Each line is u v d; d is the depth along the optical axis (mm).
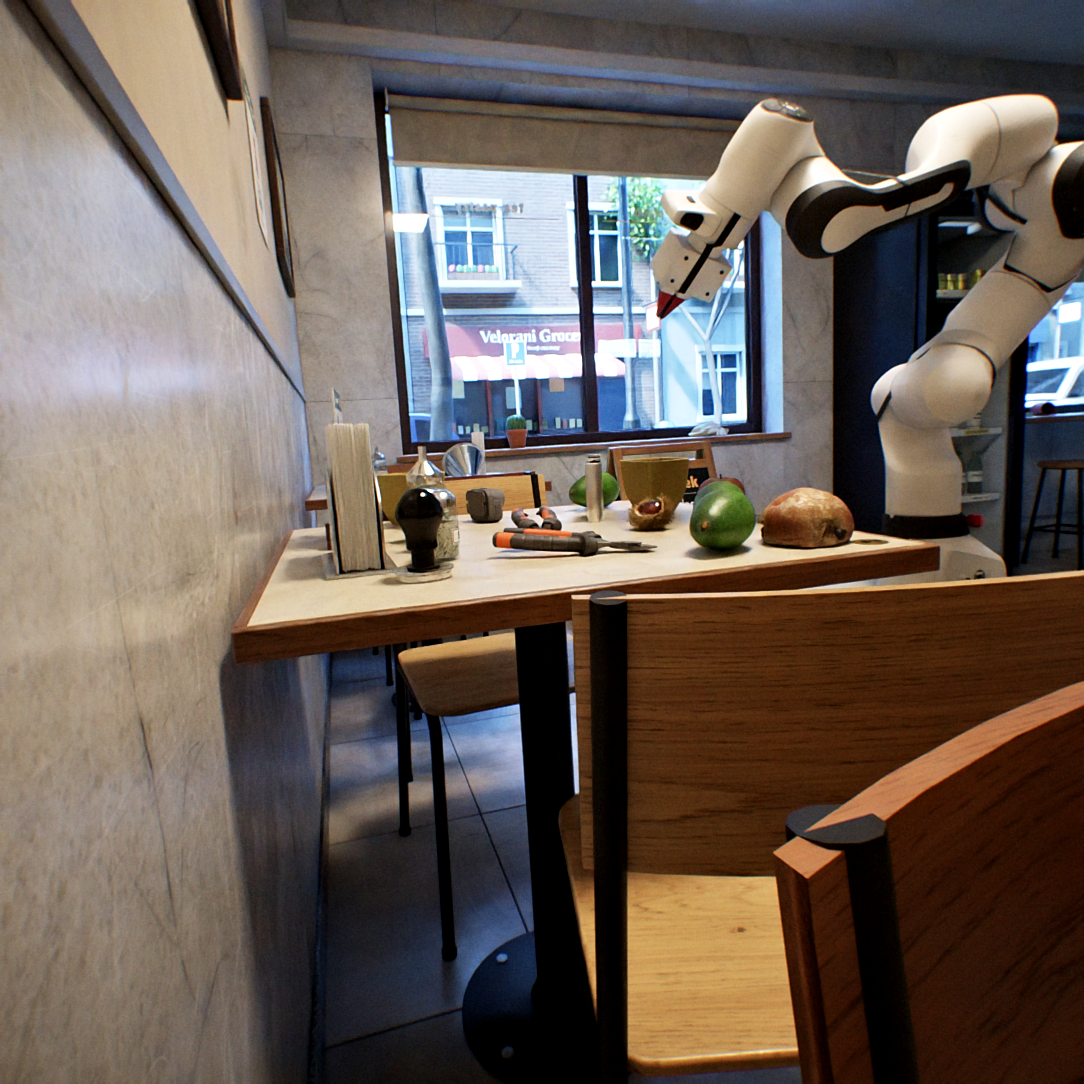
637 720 409
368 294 3042
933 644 382
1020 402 3335
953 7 3305
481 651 1465
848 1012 147
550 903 1048
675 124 3481
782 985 553
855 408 3600
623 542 815
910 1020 157
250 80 1603
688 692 398
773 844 423
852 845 150
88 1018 265
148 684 374
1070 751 212
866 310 3463
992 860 187
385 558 781
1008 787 194
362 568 775
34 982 227
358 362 3065
